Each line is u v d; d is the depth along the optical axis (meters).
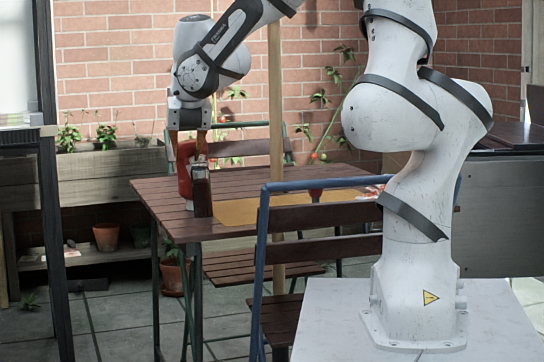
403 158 2.364
